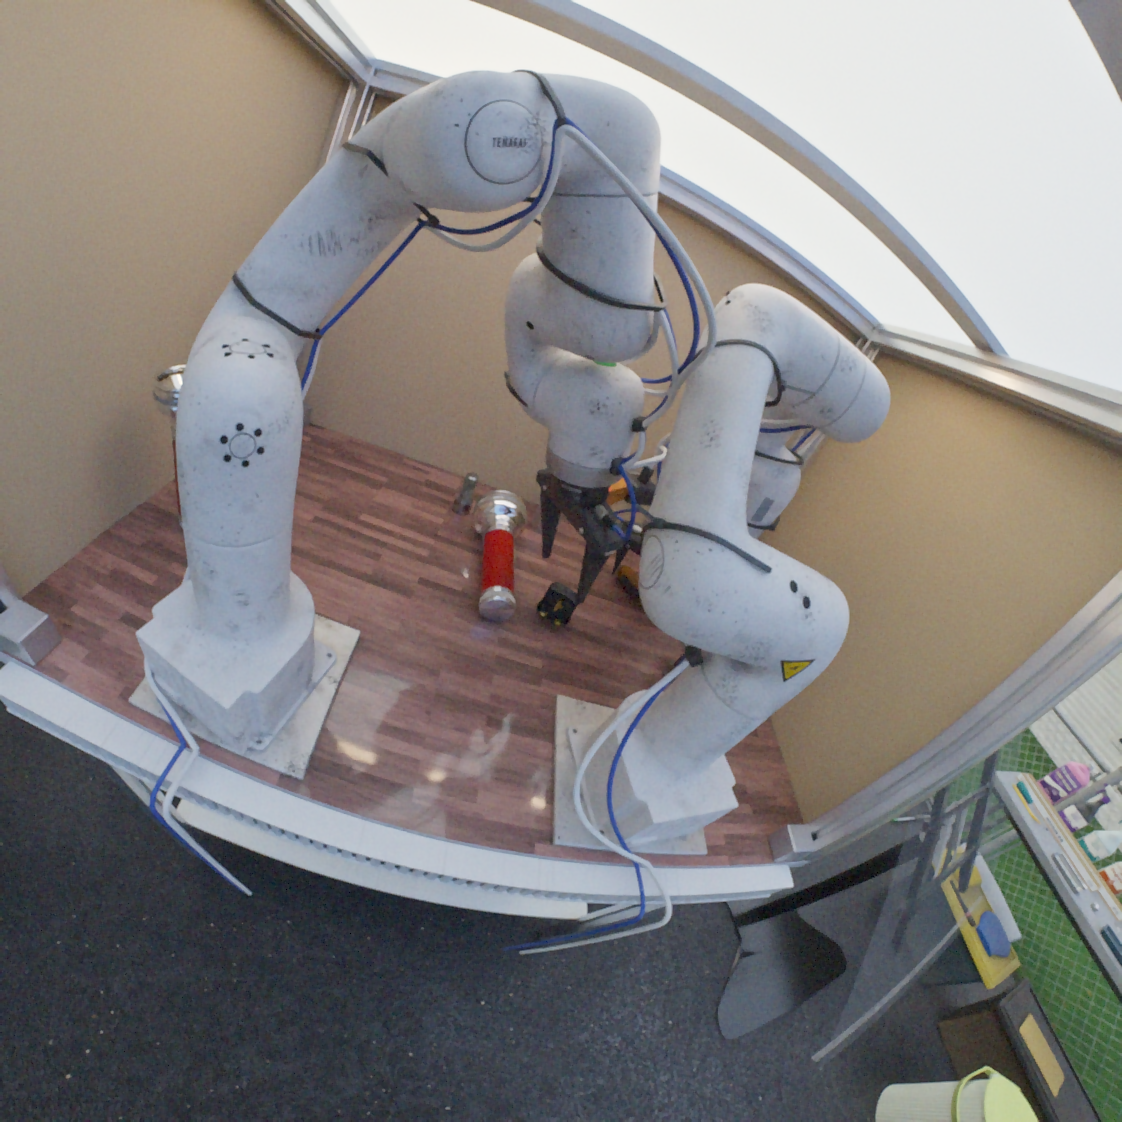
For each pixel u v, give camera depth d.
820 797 0.460
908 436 0.495
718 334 0.256
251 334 0.192
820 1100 0.650
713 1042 0.754
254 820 0.265
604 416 0.341
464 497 0.661
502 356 0.641
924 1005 0.938
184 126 0.207
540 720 0.449
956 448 0.411
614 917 0.667
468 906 0.730
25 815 0.498
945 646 0.373
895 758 0.384
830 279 0.505
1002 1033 0.692
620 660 0.576
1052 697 0.229
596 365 0.339
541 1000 0.755
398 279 0.555
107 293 0.229
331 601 0.441
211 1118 0.341
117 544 0.333
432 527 0.620
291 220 0.202
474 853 0.311
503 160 0.150
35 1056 0.276
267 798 0.264
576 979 0.825
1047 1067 0.576
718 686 0.306
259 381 0.173
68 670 0.228
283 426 0.195
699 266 0.547
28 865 0.448
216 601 0.234
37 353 0.190
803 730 0.538
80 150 0.148
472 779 0.364
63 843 0.514
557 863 0.332
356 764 0.324
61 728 0.206
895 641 0.444
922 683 0.387
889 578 0.481
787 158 0.271
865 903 1.279
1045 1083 0.542
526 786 0.381
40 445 0.221
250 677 0.255
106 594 0.292
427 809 0.323
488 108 0.128
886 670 0.443
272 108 0.277
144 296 0.270
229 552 0.215
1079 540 0.250
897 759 0.381
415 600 0.501
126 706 0.242
